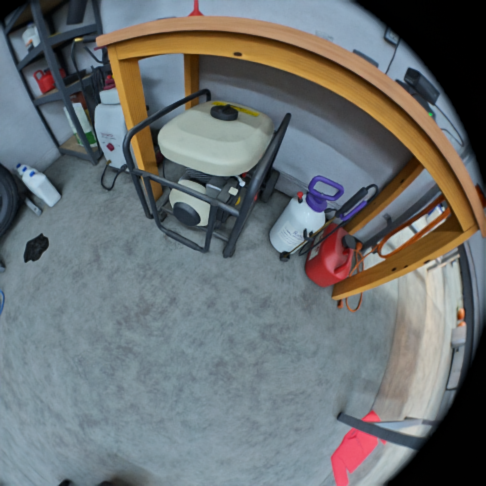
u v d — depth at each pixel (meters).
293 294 0.782
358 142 0.484
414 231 0.717
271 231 0.868
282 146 0.783
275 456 0.441
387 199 0.498
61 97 0.607
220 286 0.808
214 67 0.560
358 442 0.339
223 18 0.125
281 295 0.783
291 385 0.609
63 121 1.097
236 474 0.410
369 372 0.558
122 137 0.757
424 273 0.757
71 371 0.636
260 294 0.789
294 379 0.620
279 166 0.903
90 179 1.107
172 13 0.308
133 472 0.412
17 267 0.848
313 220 0.600
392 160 0.401
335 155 0.625
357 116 0.392
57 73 0.453
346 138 0.515
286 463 0.405
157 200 1.003
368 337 0.649
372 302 0.728
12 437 0.339
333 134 0.547
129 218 0.959
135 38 0.218
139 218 0.957
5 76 0.333
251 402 0.593
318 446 0.420
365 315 0.704
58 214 0.996
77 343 0.696
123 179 1.085
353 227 0.780
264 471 0.400
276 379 0.629
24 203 1.073
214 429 0.545
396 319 0.657
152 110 0.968
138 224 0.942
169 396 0.616
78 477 0.325
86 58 0.630
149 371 0.662
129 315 0.759
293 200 0.656
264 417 0.554
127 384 0.633
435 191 0.238
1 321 0.697
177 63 0.598
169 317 0.757
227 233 0.913
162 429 0.546
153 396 0.615
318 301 0.761
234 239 0.587
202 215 0.671
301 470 0.355
